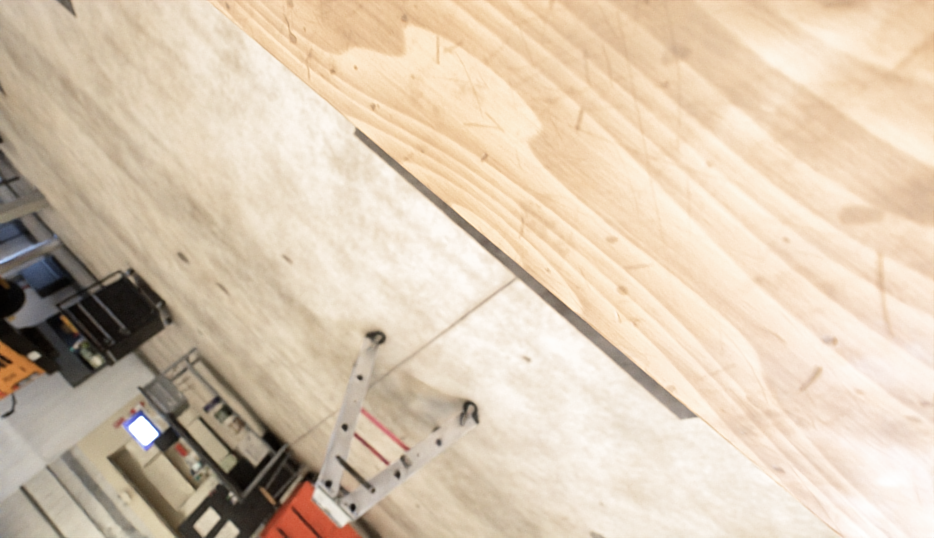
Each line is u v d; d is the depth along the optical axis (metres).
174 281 4.121
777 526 1.150
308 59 0.206
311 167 1.567
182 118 2.003
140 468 11.054
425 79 0.171
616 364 1.181
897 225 0.108
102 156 3.218
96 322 4.748
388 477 1.546
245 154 1.821
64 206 5.762
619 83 0.129
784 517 1.118
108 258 5.940
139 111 2.279
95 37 2.097
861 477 0.152
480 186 0.185
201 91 1.752
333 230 1.723
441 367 1.806
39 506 9.262
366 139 1.291
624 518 1.588
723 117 0.118
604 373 1.230
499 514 2.326
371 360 1.889
